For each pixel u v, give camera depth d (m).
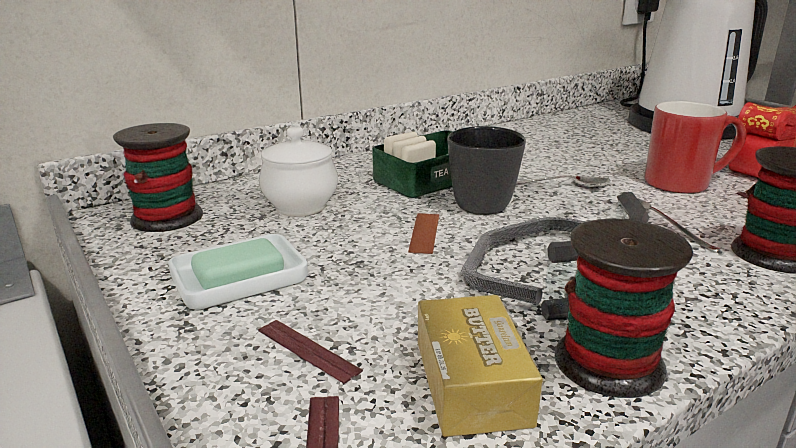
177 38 0.732
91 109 0.707
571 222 0.637
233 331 0.496
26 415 0.482
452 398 0.376
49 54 0.665
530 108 1.090
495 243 0.625
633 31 1.197
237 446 0.383
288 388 0.432
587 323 0.420
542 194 0.763
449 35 0.954
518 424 0.392
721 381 0.439
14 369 0.535
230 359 0.463
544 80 1.090
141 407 0.378
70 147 0.708
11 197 0.692
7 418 0.479
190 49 0.745
